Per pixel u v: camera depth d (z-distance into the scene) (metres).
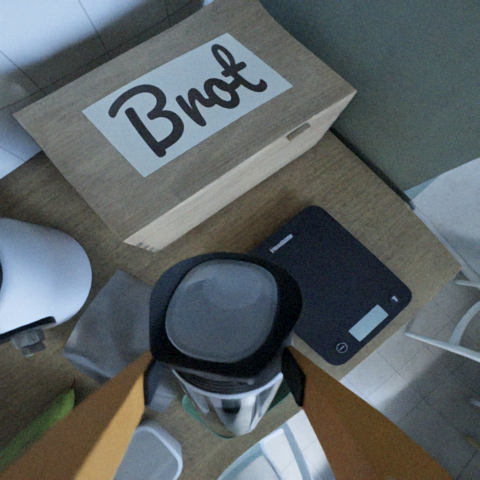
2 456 0.332
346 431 0.065
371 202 0.451
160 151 0.286
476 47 0.258
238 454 0.386
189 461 0.381
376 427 0.065
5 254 0.265
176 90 0.297
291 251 0.414
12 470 0.057
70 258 0.353
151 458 0.373
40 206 0.420
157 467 0.372
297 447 0.890
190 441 0.384
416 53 0.282
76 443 0.059
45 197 0.422
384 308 0.410
